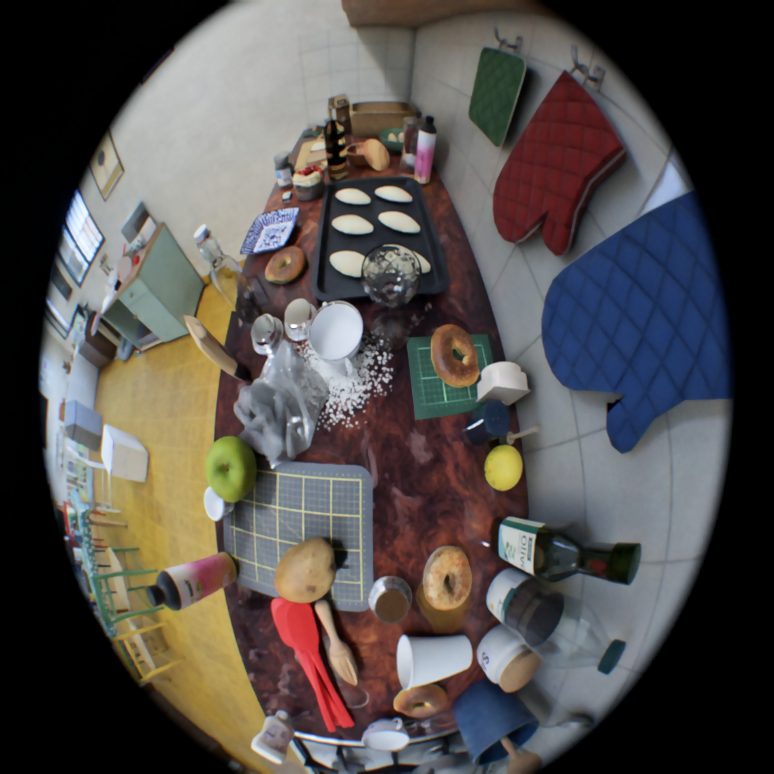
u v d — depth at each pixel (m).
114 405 1.143
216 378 1.315
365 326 0.425
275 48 0.302
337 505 0.331
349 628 0.268
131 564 0.671
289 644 0.229
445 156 0.534
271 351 0.396
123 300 0.725
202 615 0.776
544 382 0.300
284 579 0.229
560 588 0.204
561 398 0.260
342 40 0.375
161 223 0.808
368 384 0.392
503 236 0.305
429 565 0.294
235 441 0.281
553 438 0.278
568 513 0.227
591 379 0.168
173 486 1.053
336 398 0.383
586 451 0.205
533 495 0.323
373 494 0.340
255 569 0.284
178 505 1.019
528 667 0.151
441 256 0.456
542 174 0.174
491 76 0.168
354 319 0.388
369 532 0.320
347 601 0.283
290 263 0.435
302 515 0.322
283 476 0.338
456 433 0.372
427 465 0.356
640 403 0.099
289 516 0.320
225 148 0.703
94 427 0.839
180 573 0.148
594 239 0.153
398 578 0.294
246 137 0.714
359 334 0.385
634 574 0.058
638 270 0.083
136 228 0.575
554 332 0.225
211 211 1.027
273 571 0.288
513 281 0.356
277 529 0.311
